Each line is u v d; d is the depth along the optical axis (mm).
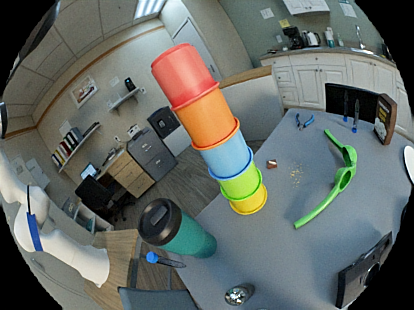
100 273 199
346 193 160
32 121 733
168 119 2108
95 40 1076
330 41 564
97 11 506
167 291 217
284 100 1650
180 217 173
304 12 569
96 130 1608
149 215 190
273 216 242
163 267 848
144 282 735
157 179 1991
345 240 98
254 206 268
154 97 2201
